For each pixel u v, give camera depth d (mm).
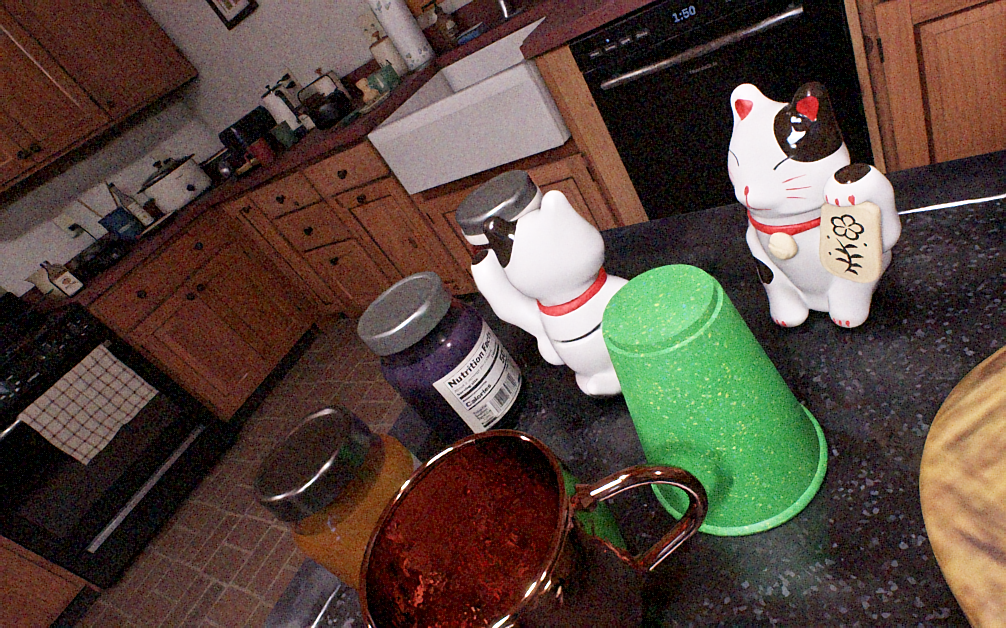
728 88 1364
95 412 2209
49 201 2715
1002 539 141
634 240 469
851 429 258
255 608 1790
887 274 313
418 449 407
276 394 2905
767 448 229
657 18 1311
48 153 2456
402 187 2109
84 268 2516
